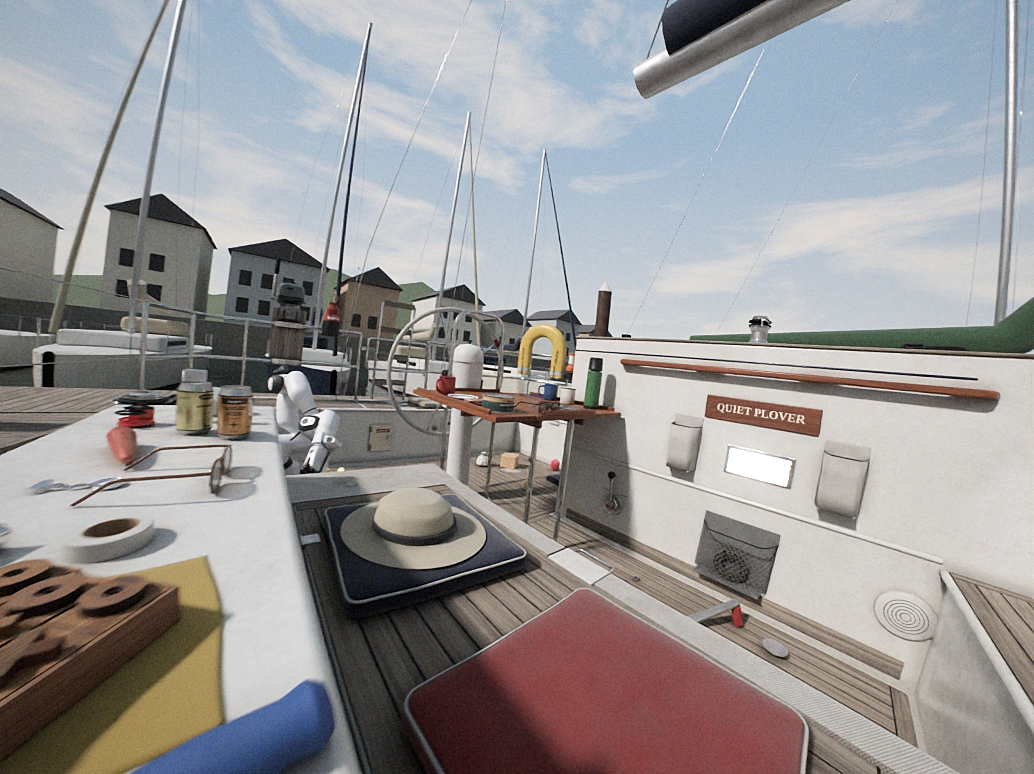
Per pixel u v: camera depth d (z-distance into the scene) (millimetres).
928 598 780
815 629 974
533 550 810
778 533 1106
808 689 419
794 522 1070
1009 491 686
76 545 229
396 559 606
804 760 294
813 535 1021
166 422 652
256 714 133
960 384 772
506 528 923
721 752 298
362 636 467
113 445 426
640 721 332
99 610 163
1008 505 685
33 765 113
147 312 1407
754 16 817
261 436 670
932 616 760
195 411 594
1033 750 363
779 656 917
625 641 460
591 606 540
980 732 475
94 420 584
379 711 355
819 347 1049
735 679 395
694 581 1322
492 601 599
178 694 155
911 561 819
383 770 293
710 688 378
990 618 565
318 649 207
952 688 598
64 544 229
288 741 130
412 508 686
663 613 594
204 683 164
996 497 703
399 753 312
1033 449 661
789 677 442
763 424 1178
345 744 152
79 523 278
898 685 799
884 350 907
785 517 1094
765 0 783
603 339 1805
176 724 141
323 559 643
